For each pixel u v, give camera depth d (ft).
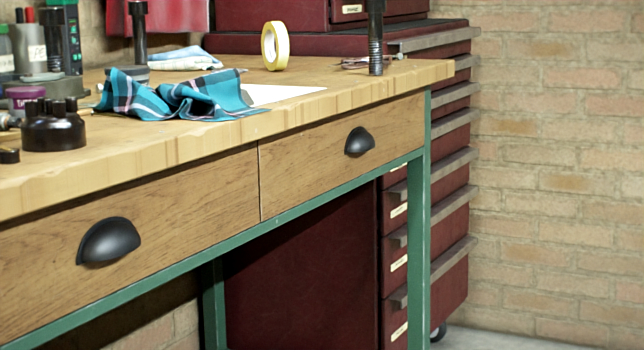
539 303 8.856
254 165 4.229
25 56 5.301
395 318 7.180
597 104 8.225
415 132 6.021
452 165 7.777
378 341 7.029
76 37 5.655
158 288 6.984
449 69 6.149
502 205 8.837
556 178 8.533
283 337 7.372
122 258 3.429
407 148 5.916
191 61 5.800
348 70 5.681
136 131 3.571
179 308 7.252
